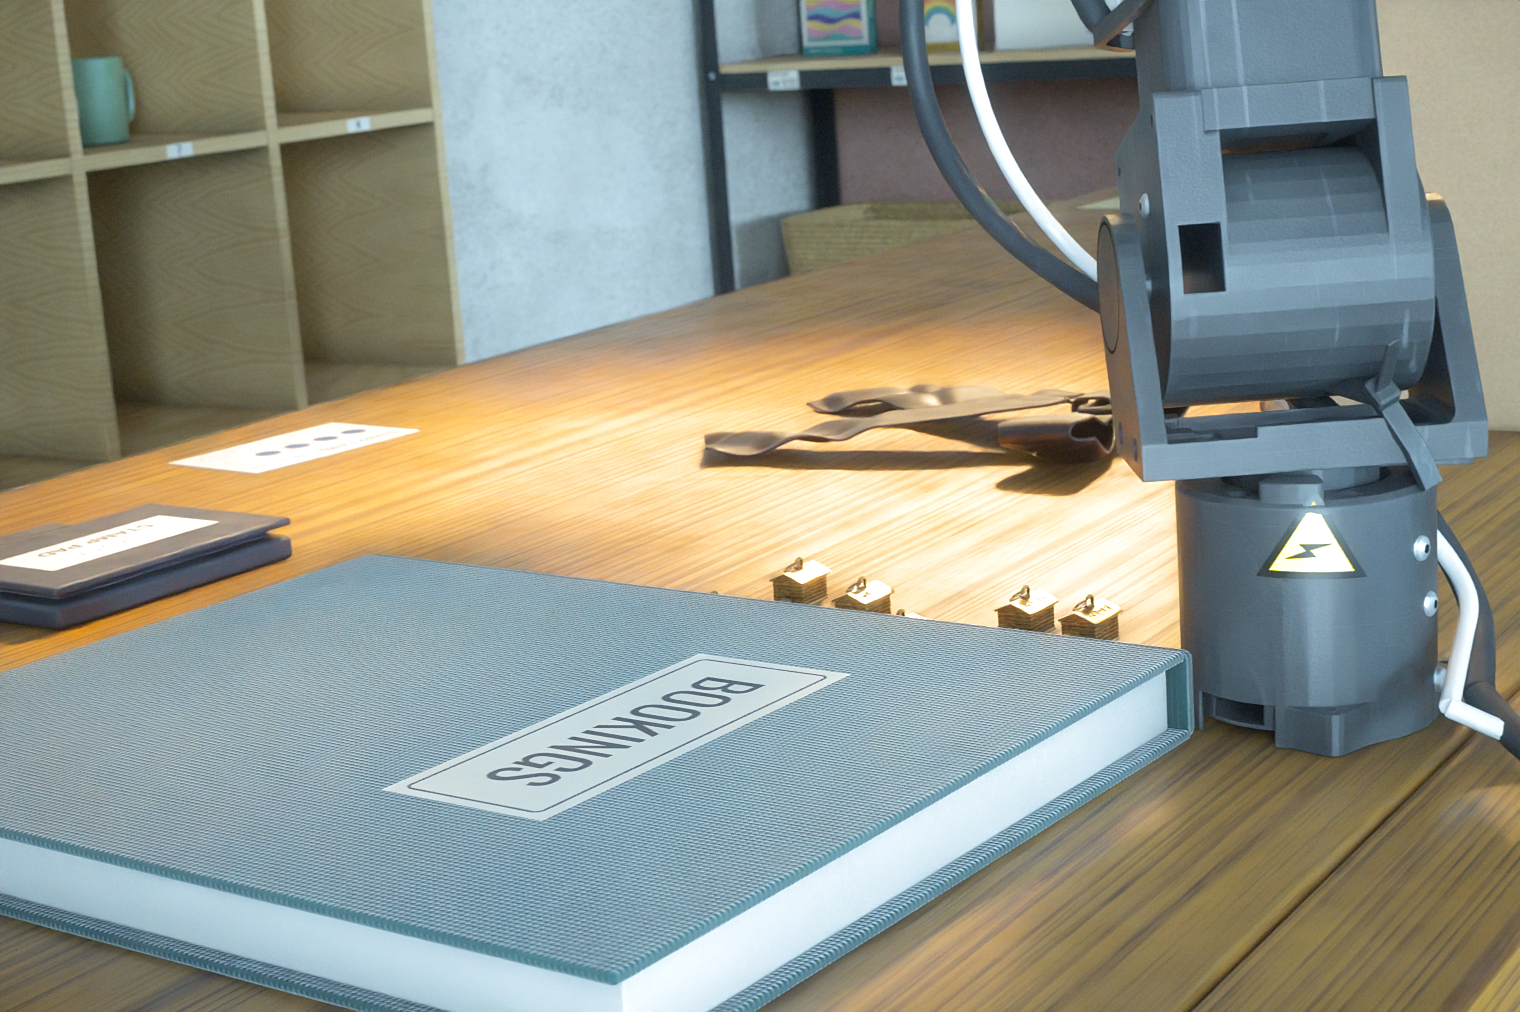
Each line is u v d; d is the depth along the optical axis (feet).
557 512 2.915
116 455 8.614
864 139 14.452
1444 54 2.931
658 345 4.117
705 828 1.612
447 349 10.151
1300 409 2.000
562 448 3.298
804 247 13.628
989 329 4.040
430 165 9.988
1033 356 3.754
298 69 10.245
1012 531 2.666
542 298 12.525
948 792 1.663
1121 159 2.068
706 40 13.468
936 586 2.462
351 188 10.234
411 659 2.059
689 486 3.006
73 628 2.536
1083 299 2.196
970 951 1.571
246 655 2.107
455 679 1.991
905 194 14.388
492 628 2.138
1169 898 1.634
